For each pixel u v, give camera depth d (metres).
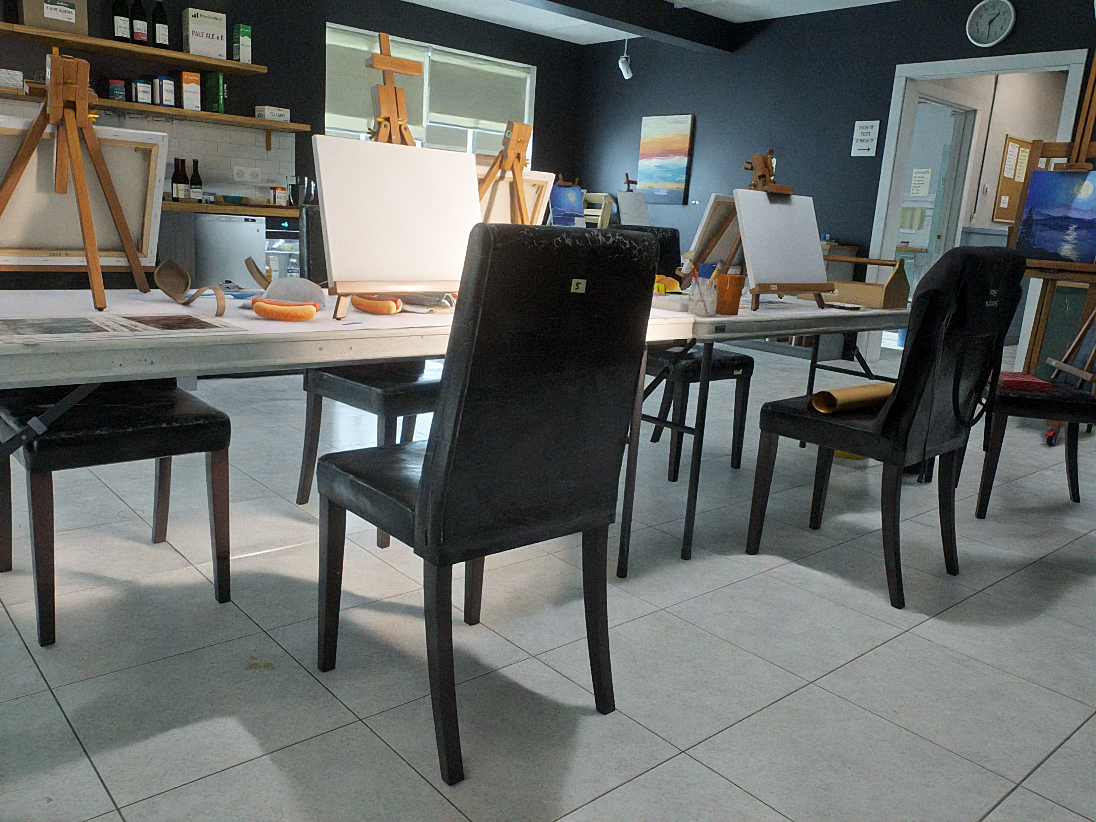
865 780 1.619
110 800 1.433
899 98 6.516
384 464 1.718
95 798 1.435
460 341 1.374
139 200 1.937
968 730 1.809
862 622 2.281
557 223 6.162
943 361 2.274
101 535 2.514
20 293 1.874
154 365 1.437
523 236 1.357
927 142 9.820
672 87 8.123
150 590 2.191
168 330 1.509
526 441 1.510
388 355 1.726
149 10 4.650
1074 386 3.304
